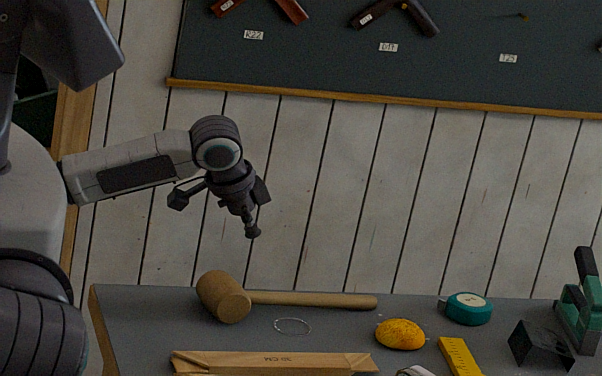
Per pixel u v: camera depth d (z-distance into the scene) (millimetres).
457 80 3167
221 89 3027
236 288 2141
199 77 3006
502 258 3430
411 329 2172
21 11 1275
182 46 2966
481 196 3337
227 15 2961
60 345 1179
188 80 2999
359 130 3178
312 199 3233
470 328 2288
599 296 2246
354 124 3168
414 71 3130
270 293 2203
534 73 3210
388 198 3275
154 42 2964
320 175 3203
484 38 3139
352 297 2262
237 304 2135
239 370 2003
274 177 3175
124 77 2981
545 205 3395
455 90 3177
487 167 3307
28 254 1261
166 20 2950
